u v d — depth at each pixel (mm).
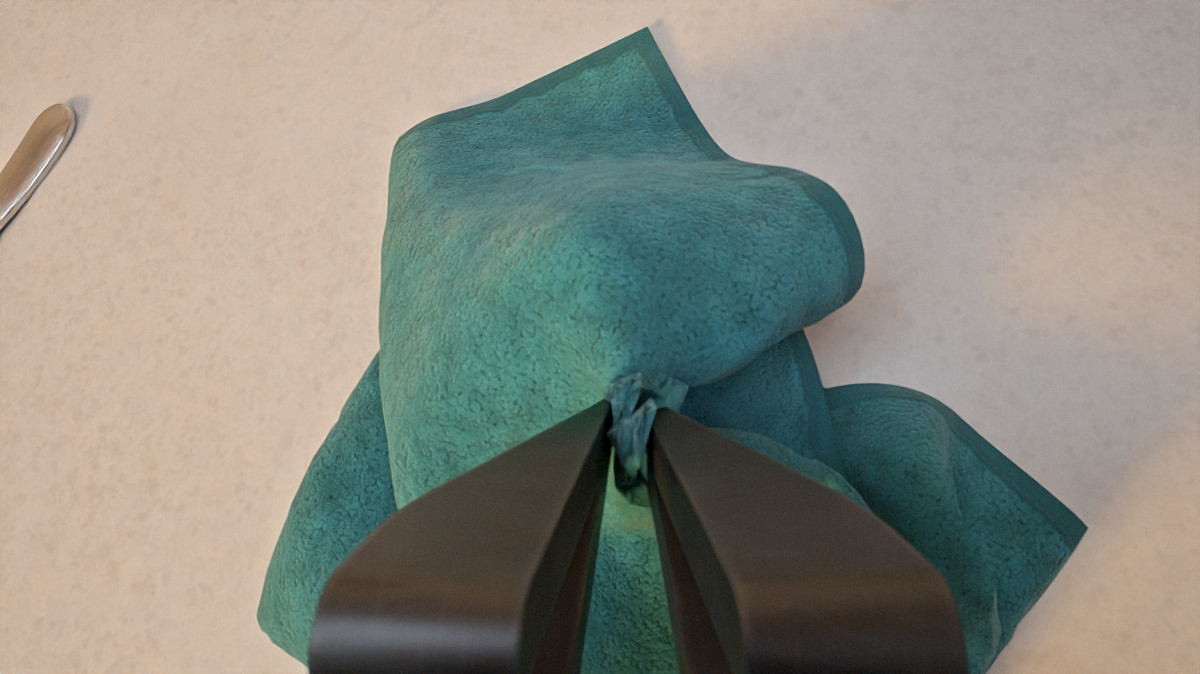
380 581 73
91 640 207
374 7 250
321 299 223
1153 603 162
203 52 259
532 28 235
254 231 235
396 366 175
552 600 86
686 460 106
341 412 195
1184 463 168
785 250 147
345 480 184
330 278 225
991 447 173
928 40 208
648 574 165
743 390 159
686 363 139
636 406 134
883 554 75
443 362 159
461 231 176
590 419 129
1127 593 164
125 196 248
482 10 241
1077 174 190
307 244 229
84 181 254
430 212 192
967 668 67
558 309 142
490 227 169
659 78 219
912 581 71
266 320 225
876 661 67
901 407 170
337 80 245
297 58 251
